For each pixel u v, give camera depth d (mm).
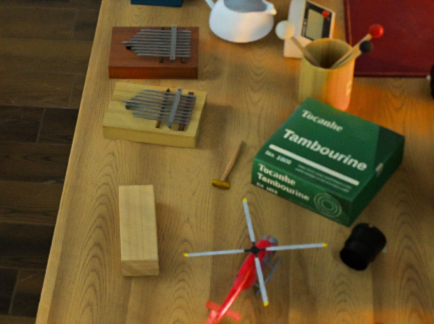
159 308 2138
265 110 2473
